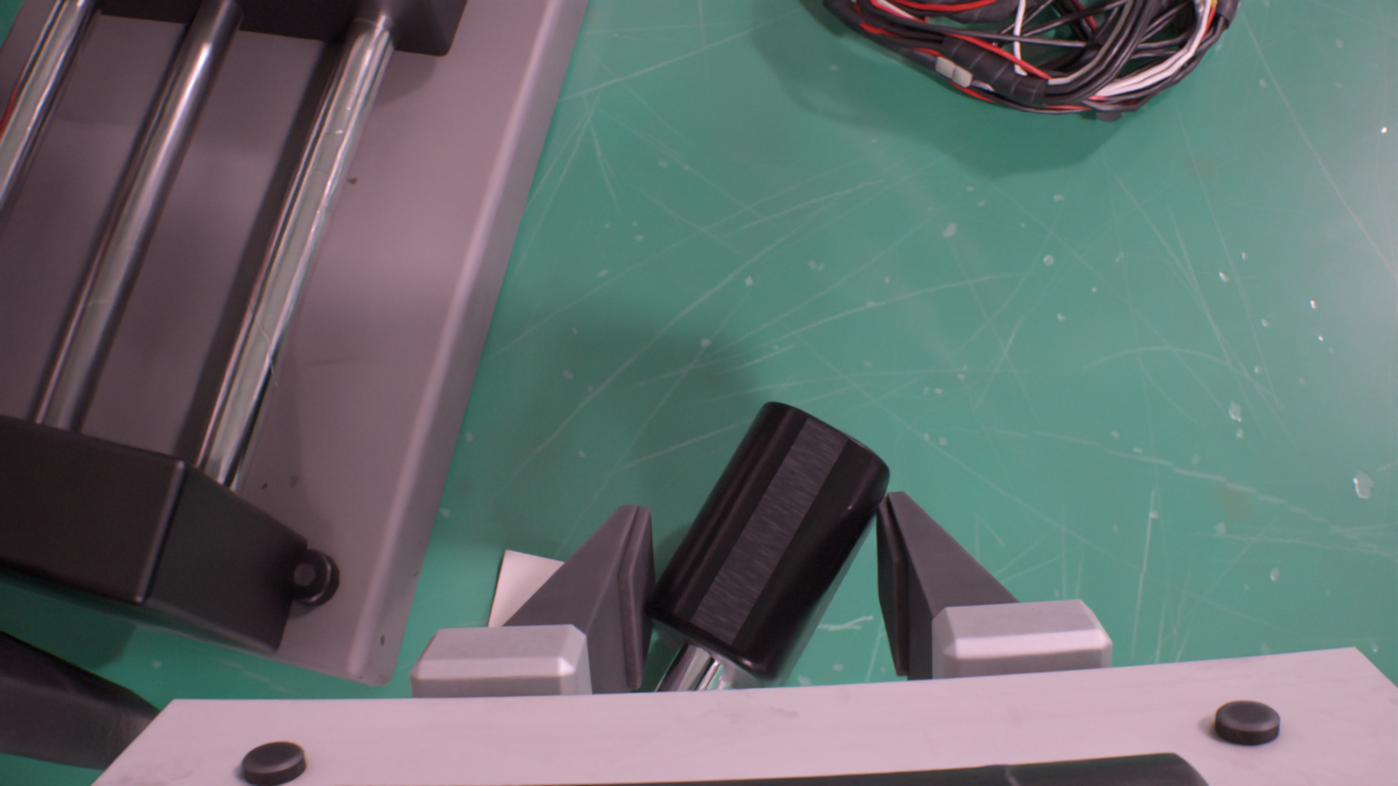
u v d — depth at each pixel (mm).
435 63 250
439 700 126
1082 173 263
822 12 278
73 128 248
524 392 250
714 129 268
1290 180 262
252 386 209
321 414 226
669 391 249
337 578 215
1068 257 257
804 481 190
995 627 135
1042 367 249
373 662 217
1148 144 265
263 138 246
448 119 246
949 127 267
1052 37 274
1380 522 236
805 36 276
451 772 112
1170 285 254
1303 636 230
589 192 264
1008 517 239
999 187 262
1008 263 256
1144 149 265
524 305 256
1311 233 257
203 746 117
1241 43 273
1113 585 234
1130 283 254
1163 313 252
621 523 200
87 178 244
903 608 180
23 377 230
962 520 239
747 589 185
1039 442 244
